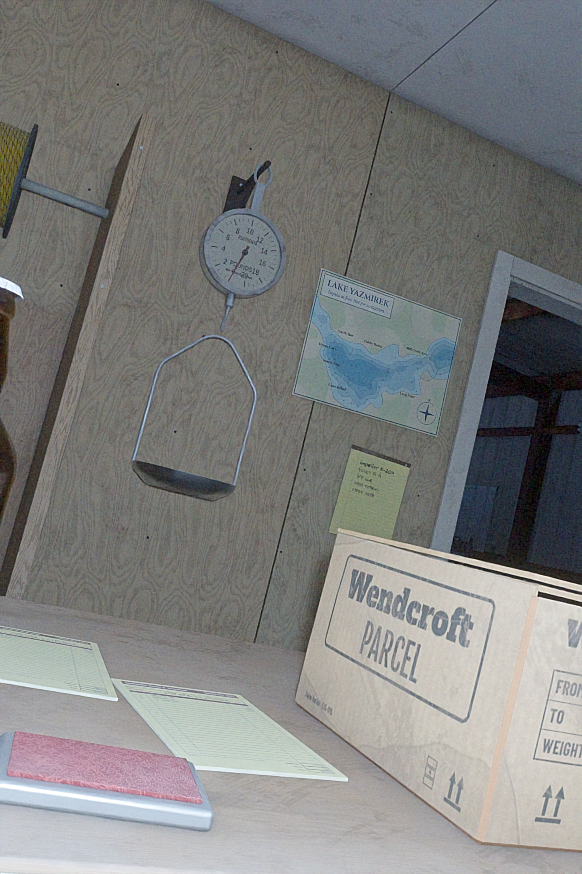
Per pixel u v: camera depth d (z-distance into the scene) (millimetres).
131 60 2190
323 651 627
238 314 2297
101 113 2158
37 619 735
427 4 2058
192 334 2245
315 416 2383
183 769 393
